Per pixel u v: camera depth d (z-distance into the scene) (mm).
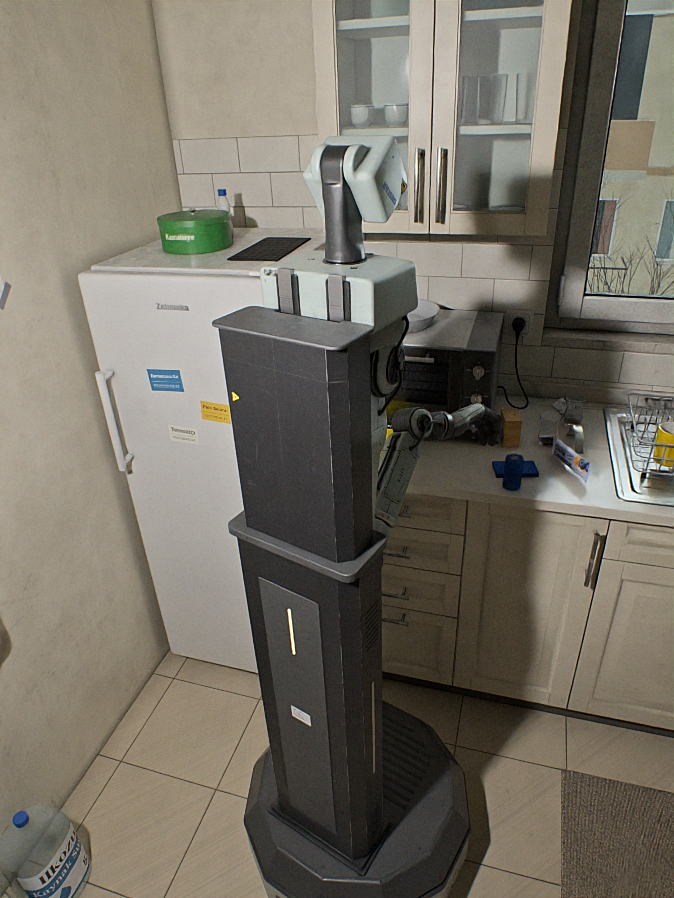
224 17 1723
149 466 1787
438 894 1403
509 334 1926
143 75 1765
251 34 1725
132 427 1732
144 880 1595
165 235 1649
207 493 1771
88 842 1685
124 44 1669
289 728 1248
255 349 851
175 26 1772
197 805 1769
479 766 1840
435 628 1861
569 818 1683
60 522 1648
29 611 1570
